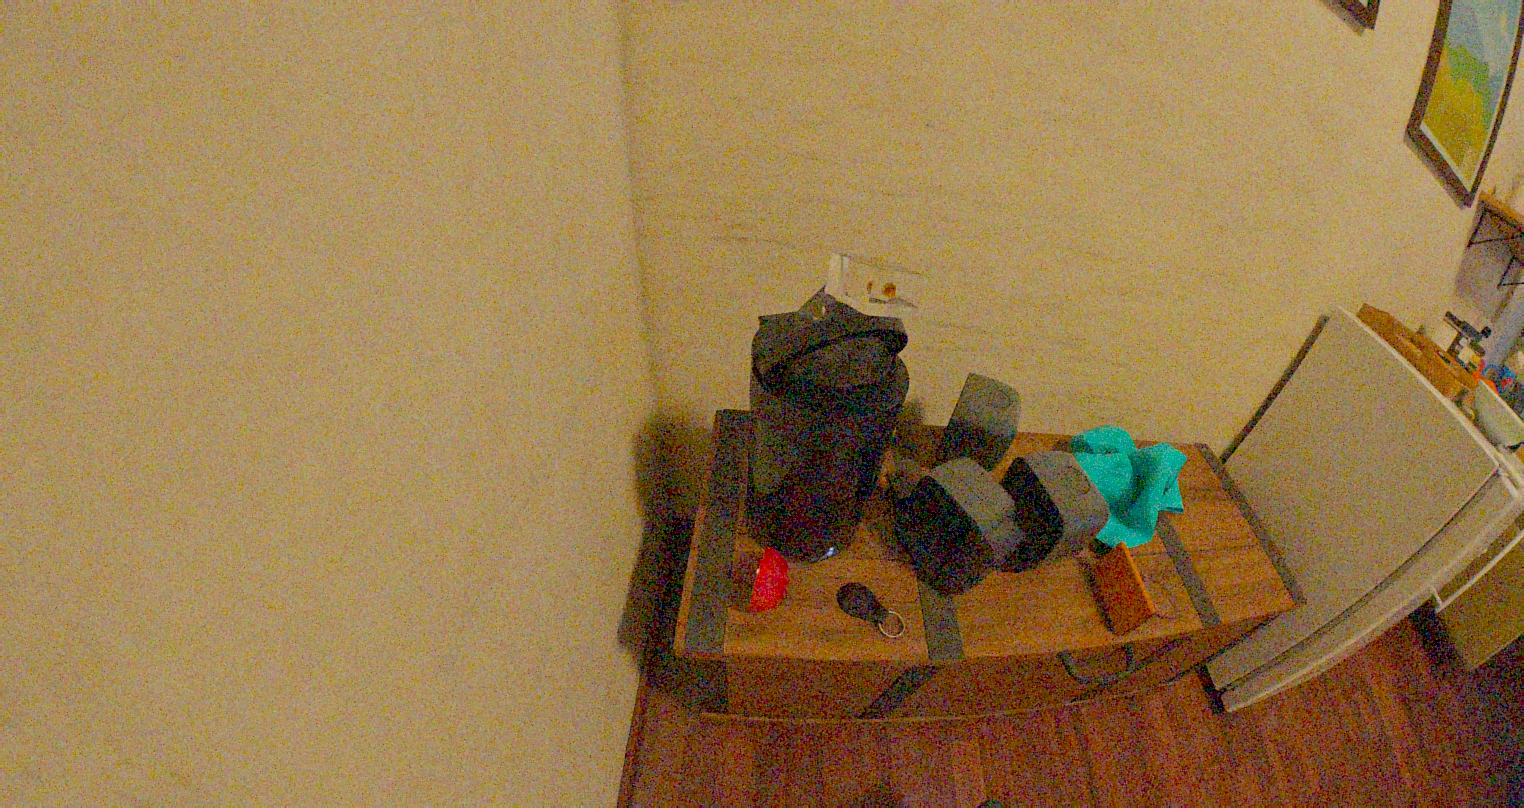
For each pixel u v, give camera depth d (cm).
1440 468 29.2
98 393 5.4
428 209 21.0
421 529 22.8
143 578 6.7
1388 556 37.6
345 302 16.3
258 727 10.1
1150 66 38.3
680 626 47.0
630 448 67.2
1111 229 54.0
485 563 29.7
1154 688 70.7
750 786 67.7
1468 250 33.0
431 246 21.9
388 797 16.4
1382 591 37.5
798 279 63.6
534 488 37.6
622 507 64.5
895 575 53.1
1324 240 46.4
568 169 37.5
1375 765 43.1
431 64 18.0
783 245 60.2
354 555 17.4
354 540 17.5
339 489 16.7
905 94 46.1
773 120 49.2
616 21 40.4
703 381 76.9
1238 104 37.9
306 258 13.7
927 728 76.1
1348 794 41.8
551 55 29.9
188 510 8.8
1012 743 72.6
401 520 21.1
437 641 23.5
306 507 14.6
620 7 40.2
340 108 13.3
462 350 26.2
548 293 37.5
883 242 59.1
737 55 44.2
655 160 52.9
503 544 32.4
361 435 18.1
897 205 55.5
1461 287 39.1
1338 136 34.6
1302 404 61.1
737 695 61.5
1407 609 36.9
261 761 9.6
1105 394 74.0
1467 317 42.7
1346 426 50.1
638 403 70.0
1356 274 48.3
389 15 13.9
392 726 18.3
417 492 22.5
